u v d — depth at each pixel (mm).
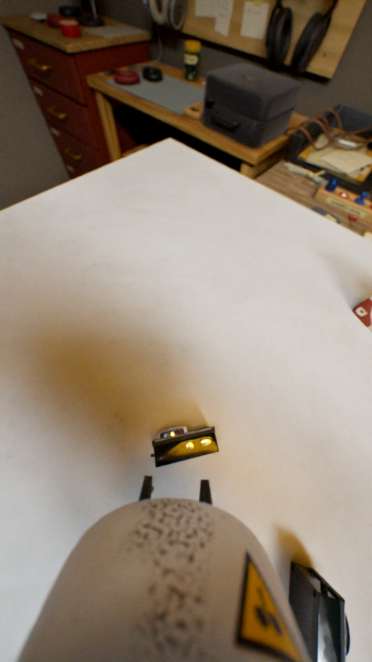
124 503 150
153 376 193
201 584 51
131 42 892
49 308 220
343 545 146
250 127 593
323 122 674
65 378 188
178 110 722
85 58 824
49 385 184
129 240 273
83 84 866
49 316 215
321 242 294
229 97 582
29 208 291
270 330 223
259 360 207
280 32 614
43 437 166
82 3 1050
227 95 582
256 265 266
